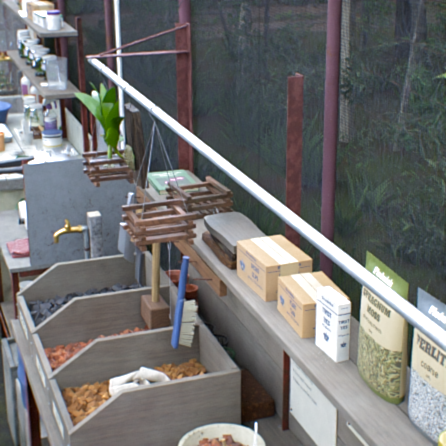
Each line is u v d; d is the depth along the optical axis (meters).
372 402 1.827
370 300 1.841
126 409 2.435
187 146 3.239
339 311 1.936
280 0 2.680
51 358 2.883
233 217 2.585
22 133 5.400
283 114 2.757
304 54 2.572
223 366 2.597
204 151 2.024
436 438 1.673
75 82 5.688
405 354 1.796
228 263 2.442
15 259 4.186
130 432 2.460
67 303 2.954
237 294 2.320
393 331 1.773
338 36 2.308
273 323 2.146
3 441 4.118
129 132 2.685
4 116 5.776
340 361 1.977
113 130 2.574
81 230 3.949
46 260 4.130
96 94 2.728
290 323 2.137
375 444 1.700
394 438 1.712
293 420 2.563
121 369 2.734
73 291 3.257
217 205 2.807
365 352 1.867
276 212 1.672
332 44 2.312
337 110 2.374
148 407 2.456
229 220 2.561
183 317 2.674
